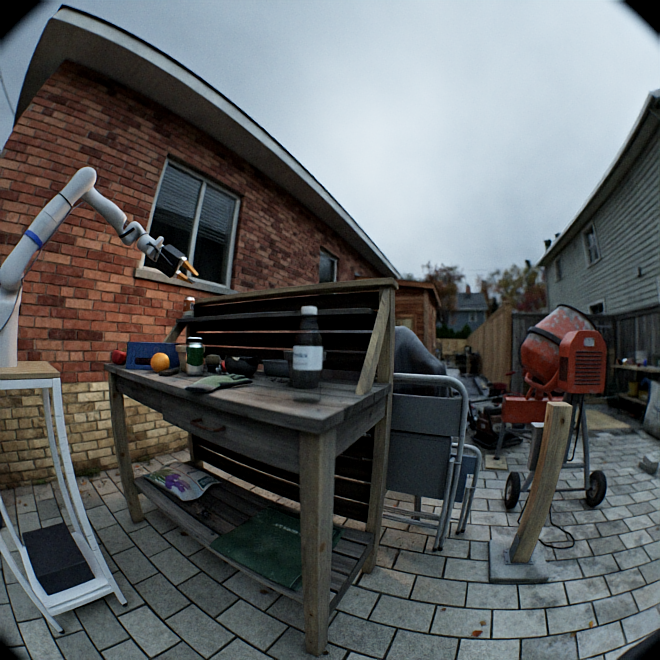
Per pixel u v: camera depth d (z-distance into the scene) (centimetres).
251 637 49.7
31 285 95.7
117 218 72.9
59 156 90.2
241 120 204.4
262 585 78.0
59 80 54.8
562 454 72.8
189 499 97.7
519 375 446.9
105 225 142.1
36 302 100.8
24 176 70.2
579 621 27.1
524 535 75.1
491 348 703.0
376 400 72.3
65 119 80.5
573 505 103.7
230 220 284.2
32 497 72.2
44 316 107.2
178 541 94.8
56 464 60.8
